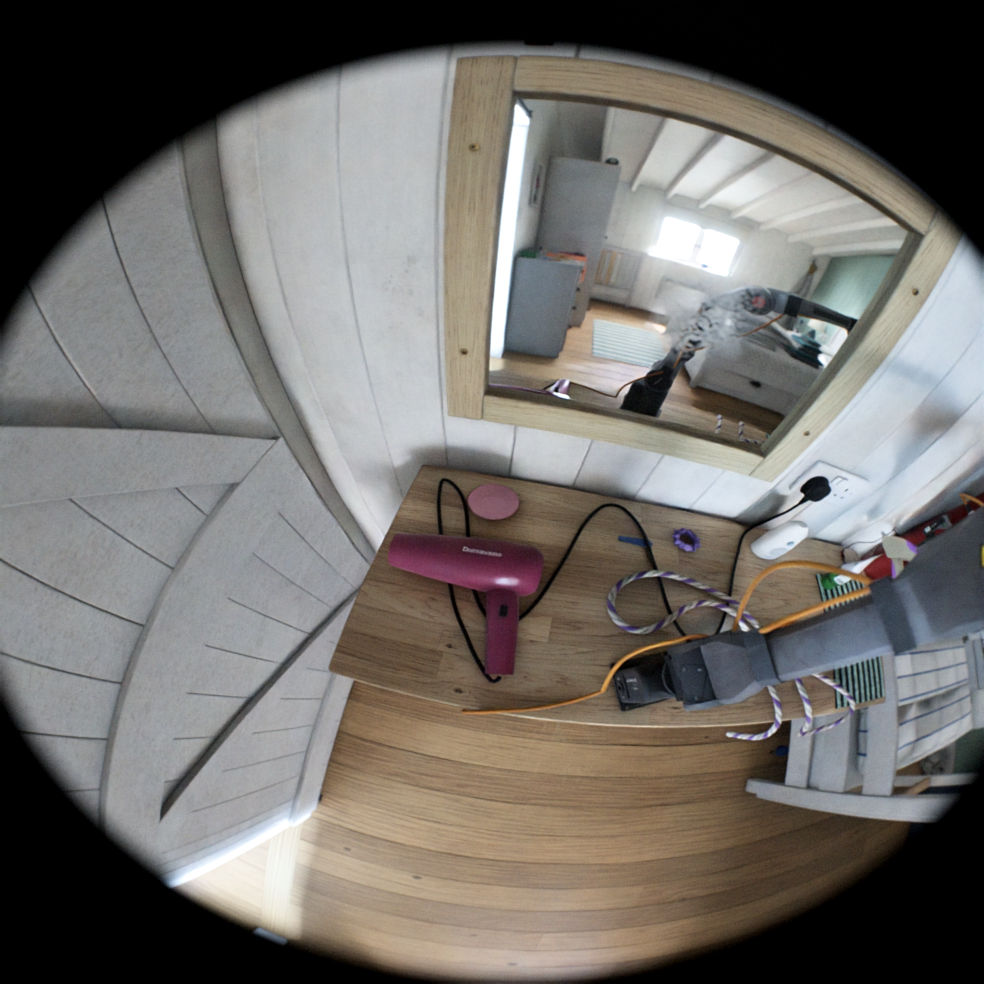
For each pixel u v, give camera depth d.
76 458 0.142
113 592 0.204
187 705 0.293
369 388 0.464
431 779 0.781
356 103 0.088
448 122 0.124
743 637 0.235
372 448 0.595
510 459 0.566
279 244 0.245
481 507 0.541
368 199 0.205
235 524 0.389
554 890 0.512
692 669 0.280
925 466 0.326
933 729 0.387
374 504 0.790
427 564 0.407
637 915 0.400
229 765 0.346
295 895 0.350
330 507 0.750
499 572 0.401
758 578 0.248
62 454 0.126
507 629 0.387
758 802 0.695
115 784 0.108
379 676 0.371
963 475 0.295
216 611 0.362
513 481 0.587
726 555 0.529
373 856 0.554
